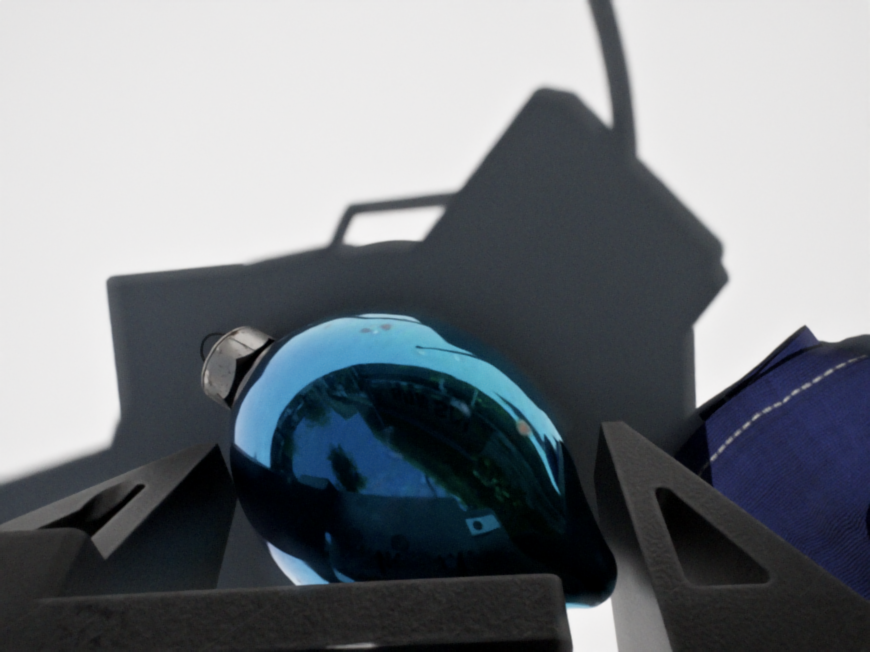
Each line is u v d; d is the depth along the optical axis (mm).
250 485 112
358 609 69
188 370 154
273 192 151
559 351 159
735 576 103
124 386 153
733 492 154
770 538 101
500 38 151
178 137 148
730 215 158
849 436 157
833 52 156
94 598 73
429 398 104
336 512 101
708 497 108
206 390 141
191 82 147
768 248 159
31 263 149
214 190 150
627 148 155
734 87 155
